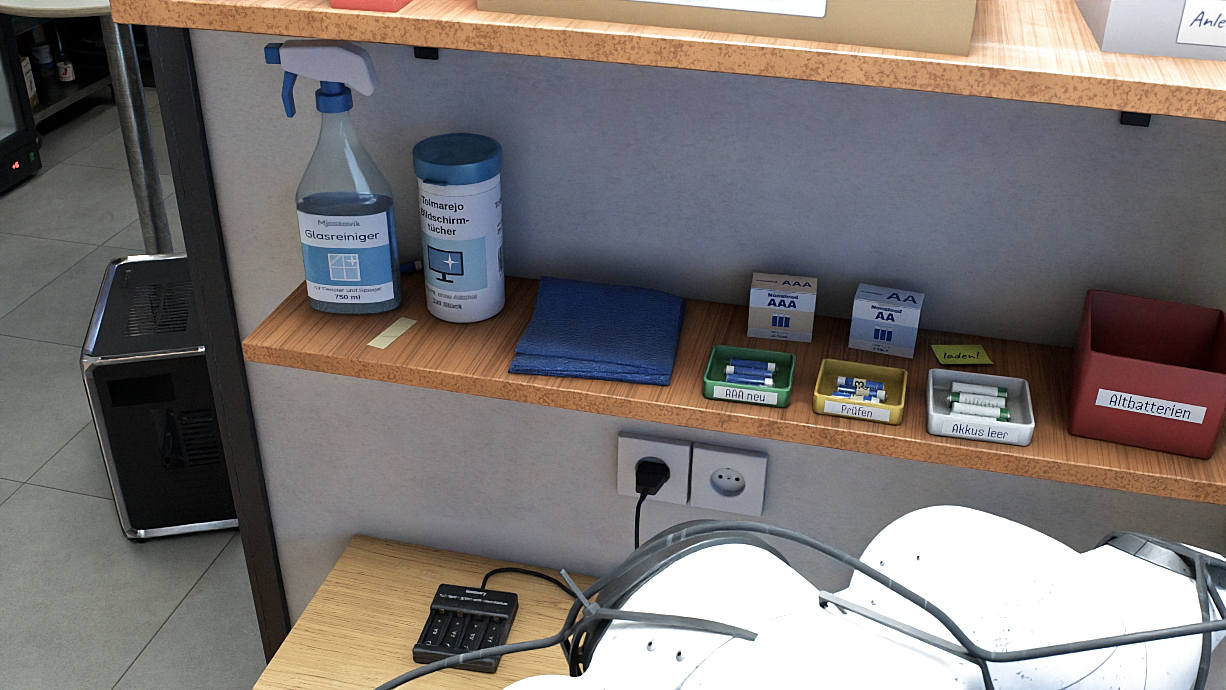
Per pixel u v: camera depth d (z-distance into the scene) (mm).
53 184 4470
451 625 1374
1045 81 758
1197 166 1052
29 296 3719
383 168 1256
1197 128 1036
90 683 2355
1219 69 765
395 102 1214
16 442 3051
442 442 1422
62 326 3561
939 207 1131
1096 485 1009
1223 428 1049
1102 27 795
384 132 1234
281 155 1278
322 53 1082
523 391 1105
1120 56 784
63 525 2771
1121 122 1044
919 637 511
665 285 1244
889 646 517
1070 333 1161
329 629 1384
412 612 1411
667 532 588
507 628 1372
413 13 847
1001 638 514
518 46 833
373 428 1438
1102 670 544
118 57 2869
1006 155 1090
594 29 816
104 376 2485
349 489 1497
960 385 1073
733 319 1206
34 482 2909
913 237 1152
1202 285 1105
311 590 1608
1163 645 581
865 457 1289
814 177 1146
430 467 1446
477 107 1195
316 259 1174
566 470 1398
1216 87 735
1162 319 1080
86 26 5498
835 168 1137
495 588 1448
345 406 1431
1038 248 1127
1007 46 798
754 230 1189
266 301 1381
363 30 855
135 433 2568
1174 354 1092
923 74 775
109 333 2557
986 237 1134
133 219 4208
